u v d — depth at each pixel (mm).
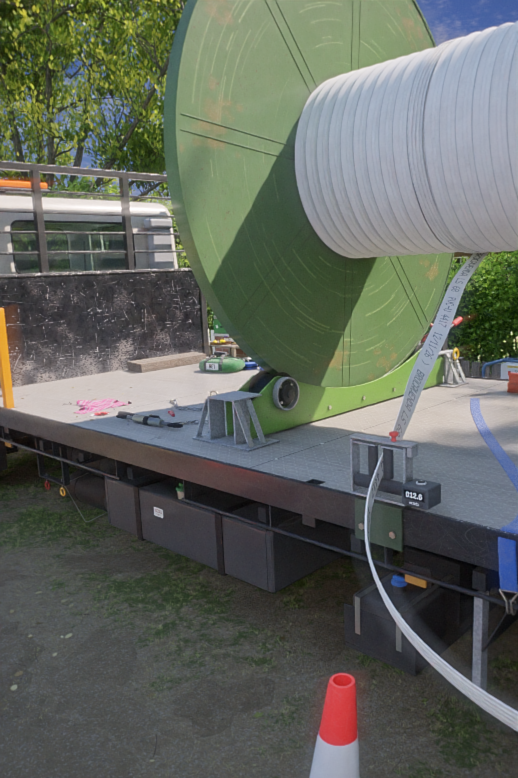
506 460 2519
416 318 3982
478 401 3634
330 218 3103
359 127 2826
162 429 3316
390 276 3741
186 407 3760
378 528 2109
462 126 2483
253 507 3029
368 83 2868
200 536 3076
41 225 4964
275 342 3104
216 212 2769
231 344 8996
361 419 3336
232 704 2667
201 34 2623
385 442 2039
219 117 2731
